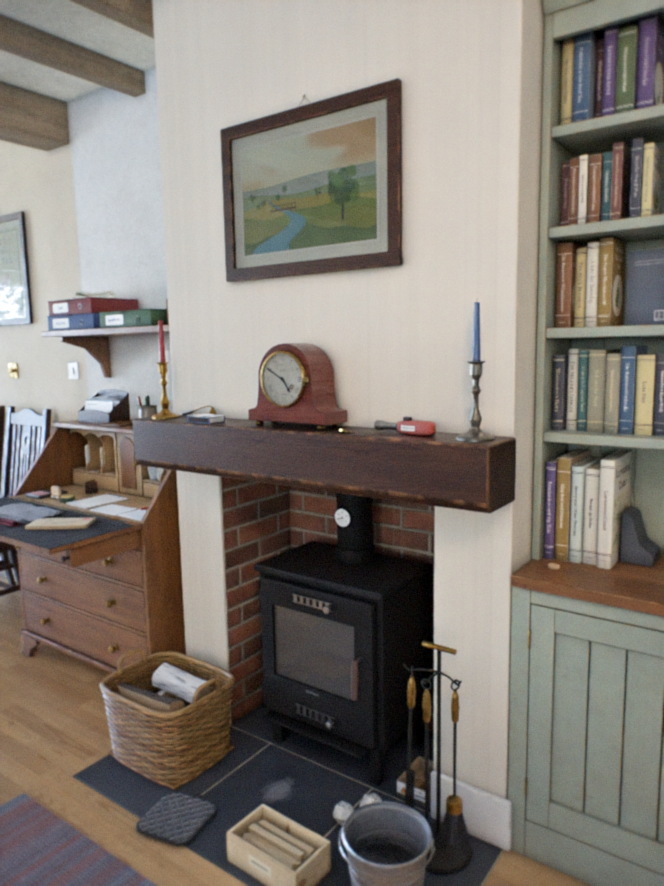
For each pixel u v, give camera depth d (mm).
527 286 1709
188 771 2147
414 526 2351
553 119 1710
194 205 2258
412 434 1751
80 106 3203
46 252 3516
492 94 1622
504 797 1840
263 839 1814
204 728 2184
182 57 2207
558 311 1803
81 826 1971
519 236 1641
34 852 1865
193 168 2240
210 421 2114
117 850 1874
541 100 1703
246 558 2492
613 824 1676
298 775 2180
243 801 2059
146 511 2503
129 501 2843
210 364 2307
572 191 1752
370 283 1890
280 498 2632
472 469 1580
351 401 1978
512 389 1684
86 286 3349
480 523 1781
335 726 2146
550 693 1723
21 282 3671
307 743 2355
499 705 1814
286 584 2199
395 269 1838
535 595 1715
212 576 2435
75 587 2796
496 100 1618
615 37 1636
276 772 2197
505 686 1797
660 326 1608
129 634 2610
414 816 1688
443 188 1726
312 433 1856
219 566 2407
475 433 1640
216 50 2118
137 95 2944
